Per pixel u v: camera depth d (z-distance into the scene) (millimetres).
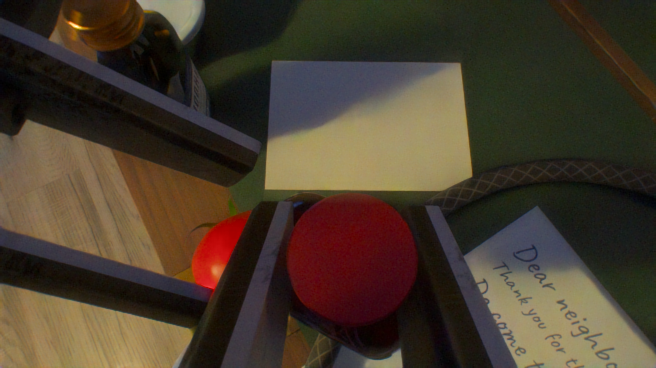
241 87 335
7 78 85
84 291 81
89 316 1007
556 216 305
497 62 345
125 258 1051
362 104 330
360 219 66
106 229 1073
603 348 276
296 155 316
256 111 328
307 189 308
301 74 338
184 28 302
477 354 54
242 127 324
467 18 359
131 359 979
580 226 303
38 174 1116
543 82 340
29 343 986
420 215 91
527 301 286
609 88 339
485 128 327
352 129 324
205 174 113
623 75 343
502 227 302
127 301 85
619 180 300
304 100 331
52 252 80
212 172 110
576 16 361
